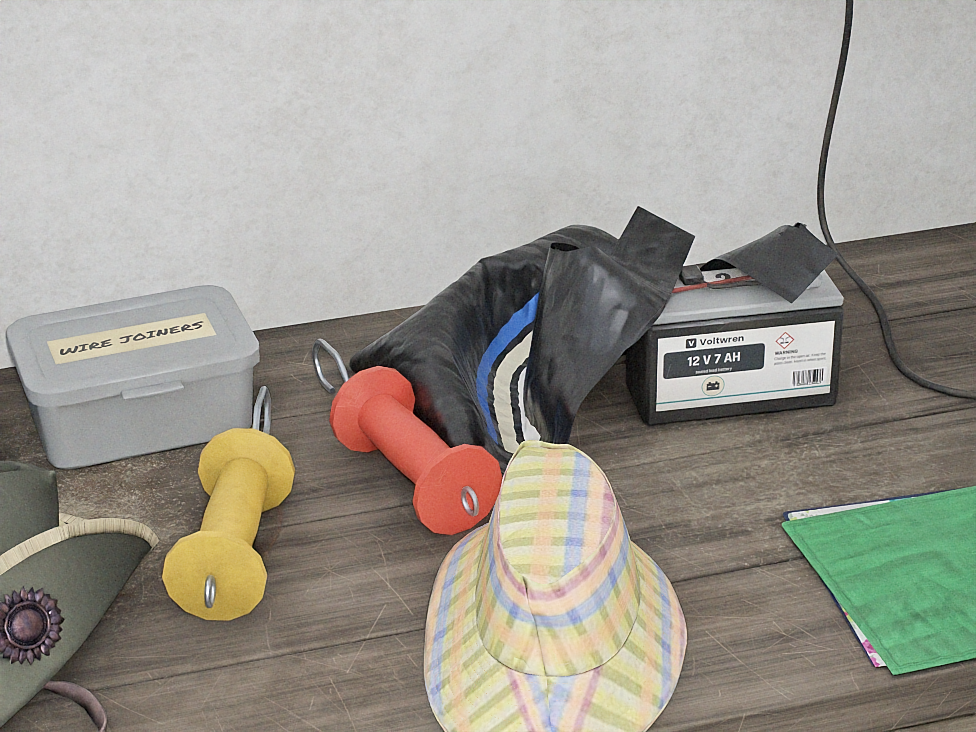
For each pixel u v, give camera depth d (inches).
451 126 67.53
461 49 66.37
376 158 67.31
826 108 71.15
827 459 61.61
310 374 66.33
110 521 55.35
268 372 66.48
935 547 57.43
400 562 57.44
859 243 73.65
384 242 68.81
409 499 60.11
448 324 63.07
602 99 68.60
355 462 61.85
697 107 69.73
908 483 60.45
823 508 59.30
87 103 63.74
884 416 63.64
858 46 70.36
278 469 58.66
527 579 50.08
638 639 52.27
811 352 63.00
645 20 67.70
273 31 64.33
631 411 64.11
